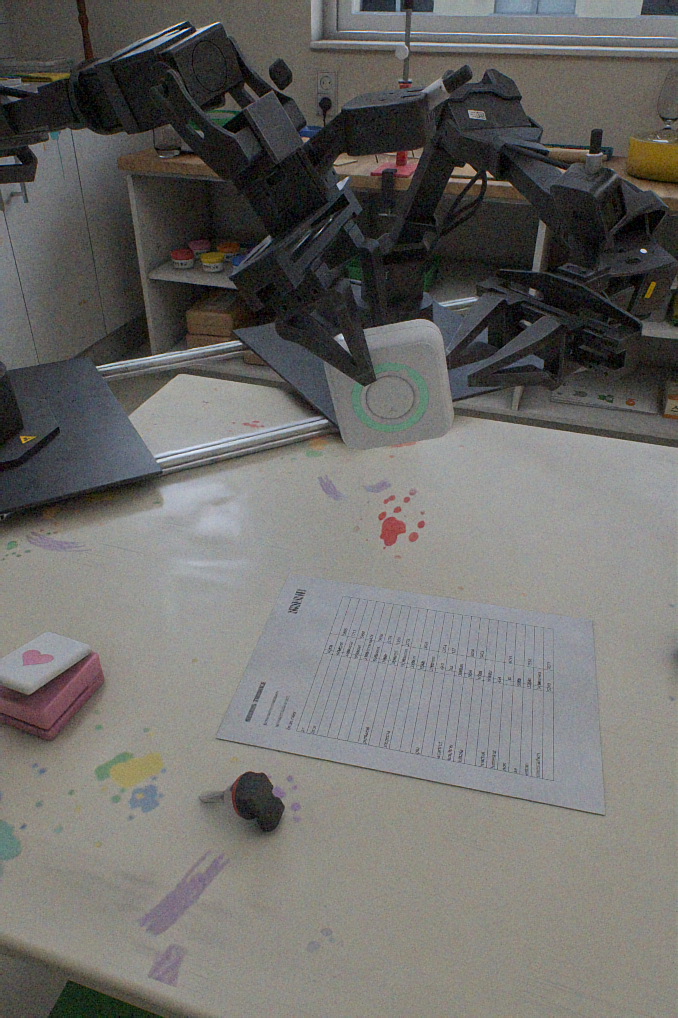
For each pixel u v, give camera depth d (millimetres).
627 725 611
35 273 2113
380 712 619
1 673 572
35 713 578
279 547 804
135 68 445
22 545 804
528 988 448
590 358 573
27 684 563
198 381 1147
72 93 496
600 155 534
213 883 500
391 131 416
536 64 2167
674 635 697
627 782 566
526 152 736
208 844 523
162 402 1087
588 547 808
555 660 668
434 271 2250
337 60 2322
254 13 2324
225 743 593
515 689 640
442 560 787
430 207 996
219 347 1205
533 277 612
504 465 947
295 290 465
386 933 474
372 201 2499
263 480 915
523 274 620
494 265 2462
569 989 448
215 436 1005
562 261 2414
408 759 581
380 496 887
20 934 472
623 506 873
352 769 574
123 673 654
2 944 472
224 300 2527
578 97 2178
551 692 638
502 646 682
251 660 666
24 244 2052
